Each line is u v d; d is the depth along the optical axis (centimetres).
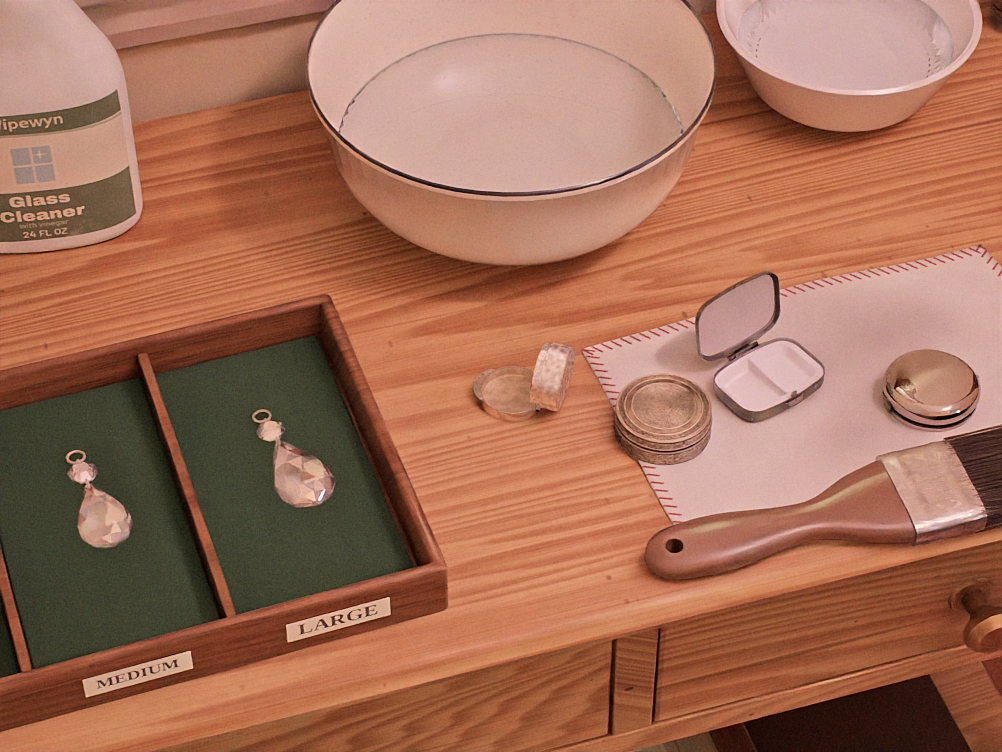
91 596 111.7
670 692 122.3
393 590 109.9
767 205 132.9
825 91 130.8
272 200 133.3
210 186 134.1
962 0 137.4
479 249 122.7
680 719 124.4
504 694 118.0
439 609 112.0
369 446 118.8
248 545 113.9
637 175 120.9
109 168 127.1
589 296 127.7
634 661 119.4
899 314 126.5
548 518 116.4
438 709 117.2
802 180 134.4
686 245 130.6
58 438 119.0
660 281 128.5
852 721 175.4
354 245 130.6
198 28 135.5
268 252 130.2
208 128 137.8
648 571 114.0
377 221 132.0
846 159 135.7
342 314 126.7
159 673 108.2
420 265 129.4
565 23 136.1
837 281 128.3
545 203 119.6
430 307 127.1
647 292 127.9
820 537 114.5
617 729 123.2
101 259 129.8
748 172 134.9
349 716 115.4
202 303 127.3
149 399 120.3
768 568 114.2
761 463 118.9
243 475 117.2
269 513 115.4
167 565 113.1
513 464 119.0
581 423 121.0
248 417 120.0
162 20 134.1
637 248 130.4
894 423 120.8
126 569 112.9
